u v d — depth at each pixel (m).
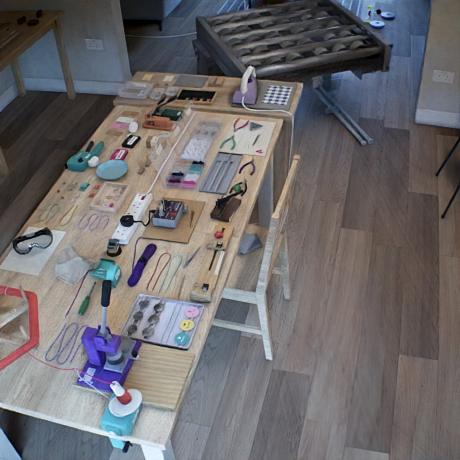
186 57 5.214
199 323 1.958
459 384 2.553
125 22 5.972
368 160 3.876
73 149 4.177
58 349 1.900
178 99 3.069
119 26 4.413
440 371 2.615
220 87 3.177
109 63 4.573
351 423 2.454
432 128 4.141
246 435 2.446
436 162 3.825
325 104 4.453
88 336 1.730
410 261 3.156
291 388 2.609
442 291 2.978
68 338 1.937
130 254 2.226
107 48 4.483
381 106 4.398
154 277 2.129
